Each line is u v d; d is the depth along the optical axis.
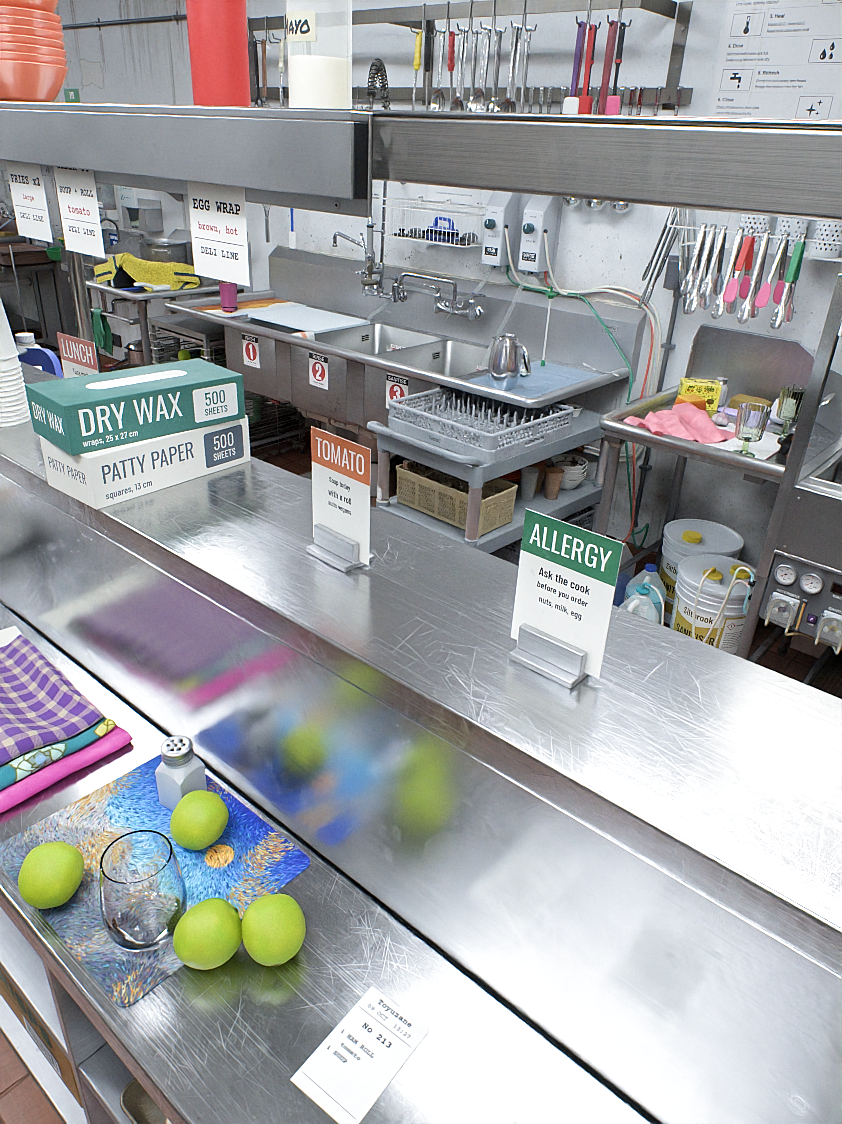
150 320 4.277
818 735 0.725
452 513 2.966
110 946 0.863
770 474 2.325
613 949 0.697
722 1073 0.659
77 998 0.838
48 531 1.219
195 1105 0.728
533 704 0.745
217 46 0.881
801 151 0.371
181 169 0.636
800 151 0.372
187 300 4.155
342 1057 0.771
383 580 0.942
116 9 4.741
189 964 0.824
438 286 3.706
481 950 0.830
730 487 3.238
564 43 3.086
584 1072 0.771
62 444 1.057
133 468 1.101
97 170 0.713
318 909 0.919
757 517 3.206
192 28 0.880
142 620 1.104
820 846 0.607
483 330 3.693
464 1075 0.763
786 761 0.691
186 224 4.980
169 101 4.703
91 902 0.911
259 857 0.979
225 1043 0.779
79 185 0.768
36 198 0.829
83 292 1.382
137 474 1.109
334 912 0.917
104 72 5.015
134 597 1.097
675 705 0.754
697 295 2.797
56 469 1.110
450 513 2.878
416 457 2.795
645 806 0.635
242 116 0.572
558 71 3.137
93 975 0.833
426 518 2.949
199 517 1.072
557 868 0.710
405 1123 0.723
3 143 0.804
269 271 4.518
